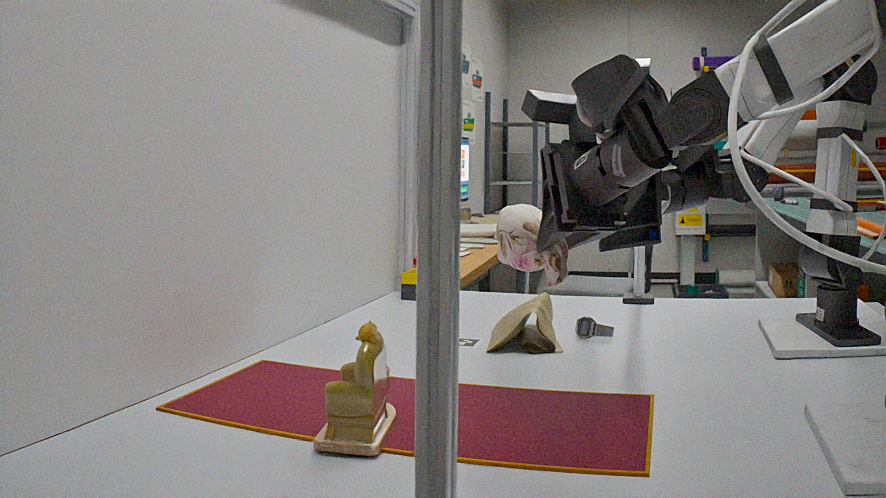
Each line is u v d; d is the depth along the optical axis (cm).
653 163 73.1
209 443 66.2
